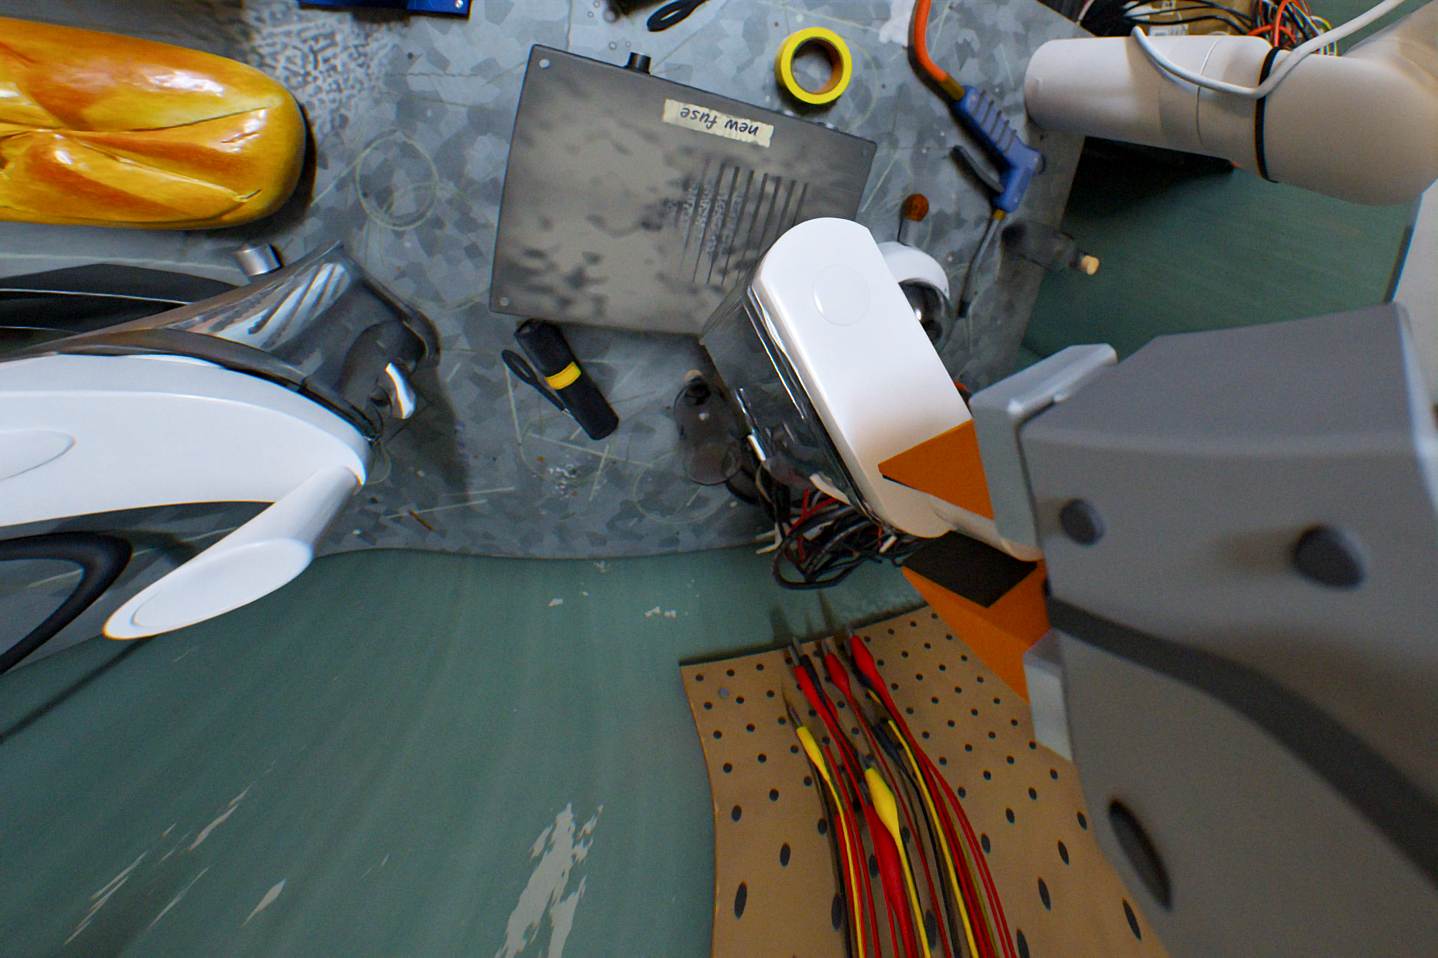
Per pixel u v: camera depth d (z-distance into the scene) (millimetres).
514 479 309
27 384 104
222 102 153
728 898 161
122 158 146
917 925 150
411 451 264
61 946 161
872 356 143
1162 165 935
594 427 305
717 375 369
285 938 157
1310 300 649
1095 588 51
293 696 193
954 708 282
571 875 165
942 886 166
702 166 260
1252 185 766
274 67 177
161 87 144
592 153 230
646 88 236
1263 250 735
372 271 234
